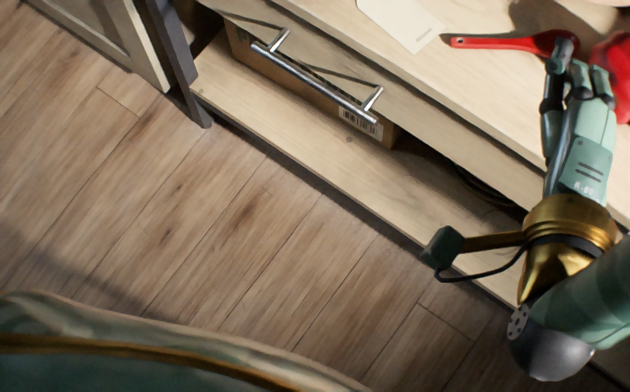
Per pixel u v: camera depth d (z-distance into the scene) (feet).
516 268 3.996
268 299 4.690
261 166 4.982
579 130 1.557
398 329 4.582
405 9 2.437
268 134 4.333
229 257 4.793
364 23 2.431
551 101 1.629
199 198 4.933
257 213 4.878
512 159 2.475
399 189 4.181
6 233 4.930
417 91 2.527
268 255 4.783
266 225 4.848
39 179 5.046
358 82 2.771
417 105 2.614
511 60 2.360
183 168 5.008
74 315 0.831
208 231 4.857
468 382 4.448
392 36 2.405
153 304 4.719
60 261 4.844
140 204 4.942
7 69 5.359
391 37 2.408
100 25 4.564
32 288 0.897
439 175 4.195
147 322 0.851
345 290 4.681
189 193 4.948
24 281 4.812
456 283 4.654
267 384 0.721
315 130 4.325
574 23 2.396
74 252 4.859
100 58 5.330
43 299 0.863
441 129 2.646
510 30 2.397
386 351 4.542
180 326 0.863
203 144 5.056
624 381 3.749
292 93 4.410
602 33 2.379
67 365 0.718
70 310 0.847
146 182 4.991
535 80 2.332
